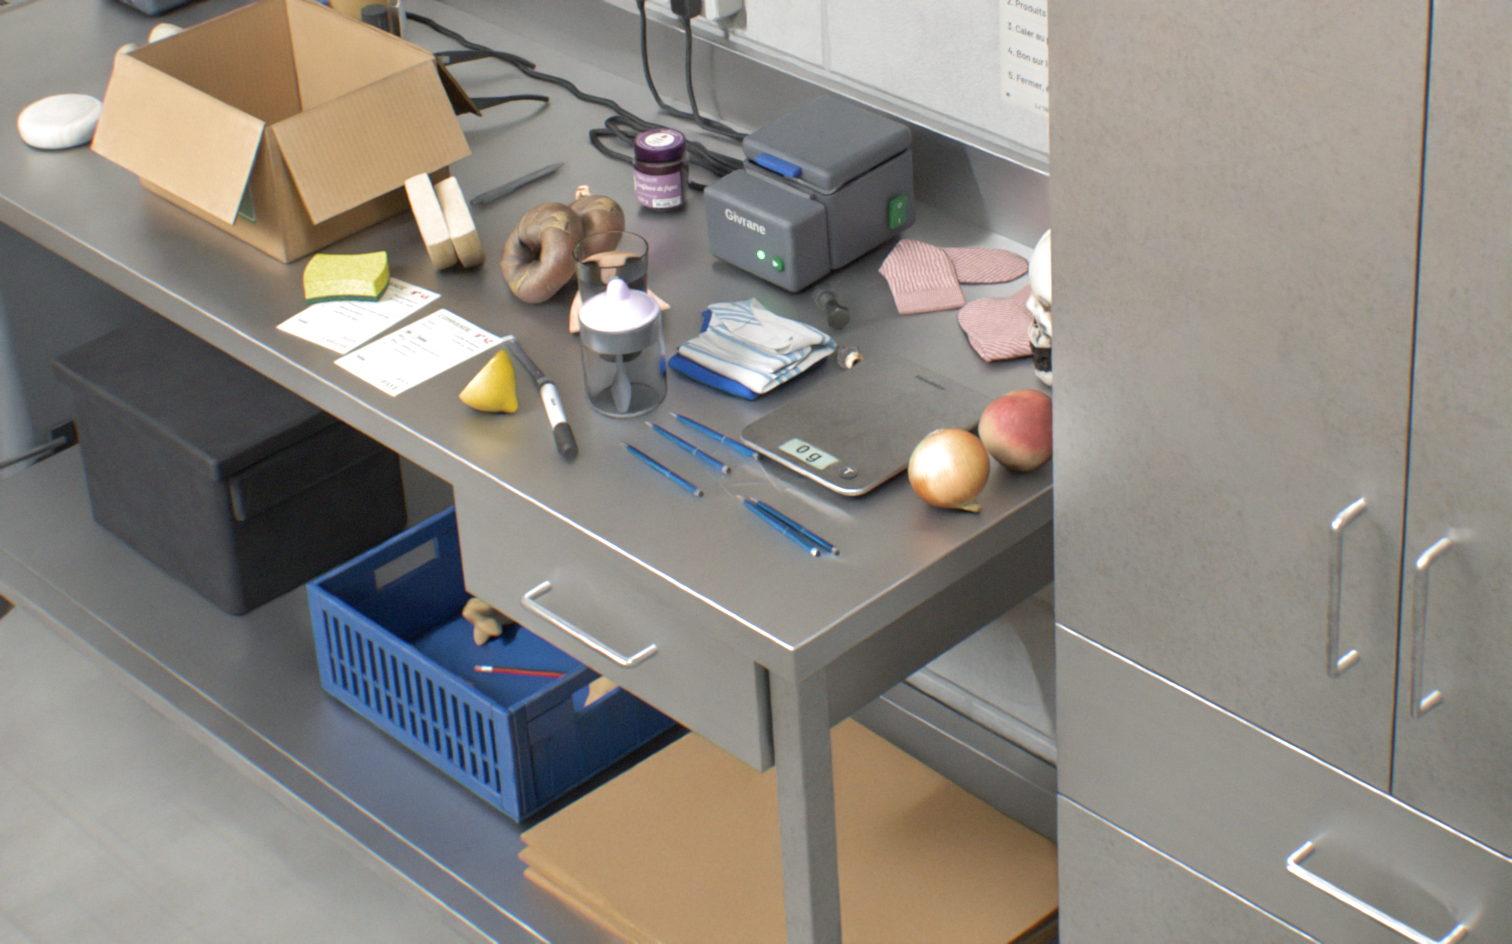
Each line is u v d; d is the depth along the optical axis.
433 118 3.400
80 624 3.965
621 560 2.819
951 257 3.282
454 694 3.539
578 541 2.864
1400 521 2.395
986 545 2.828
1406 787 2.502
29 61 3.883
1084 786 2.823
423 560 4.059
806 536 2.814
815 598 2.730
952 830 3.444
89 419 4.066
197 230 3.437
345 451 3.979
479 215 3.436
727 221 3.257
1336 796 2.569
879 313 3.189
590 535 2.844
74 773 4.004
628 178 3.501
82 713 4.122
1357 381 2.374
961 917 3.312
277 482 3.909
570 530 2.867
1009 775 3.590
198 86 3.558
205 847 3.854
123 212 3.487
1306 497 2.463
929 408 2.979
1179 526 2.591
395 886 3.768
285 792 3.639
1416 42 2.205
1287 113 2.324
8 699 4.159
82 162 3.610
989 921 3.304
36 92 3.796
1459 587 2.374
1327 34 2.265
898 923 3.308
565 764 3.571
